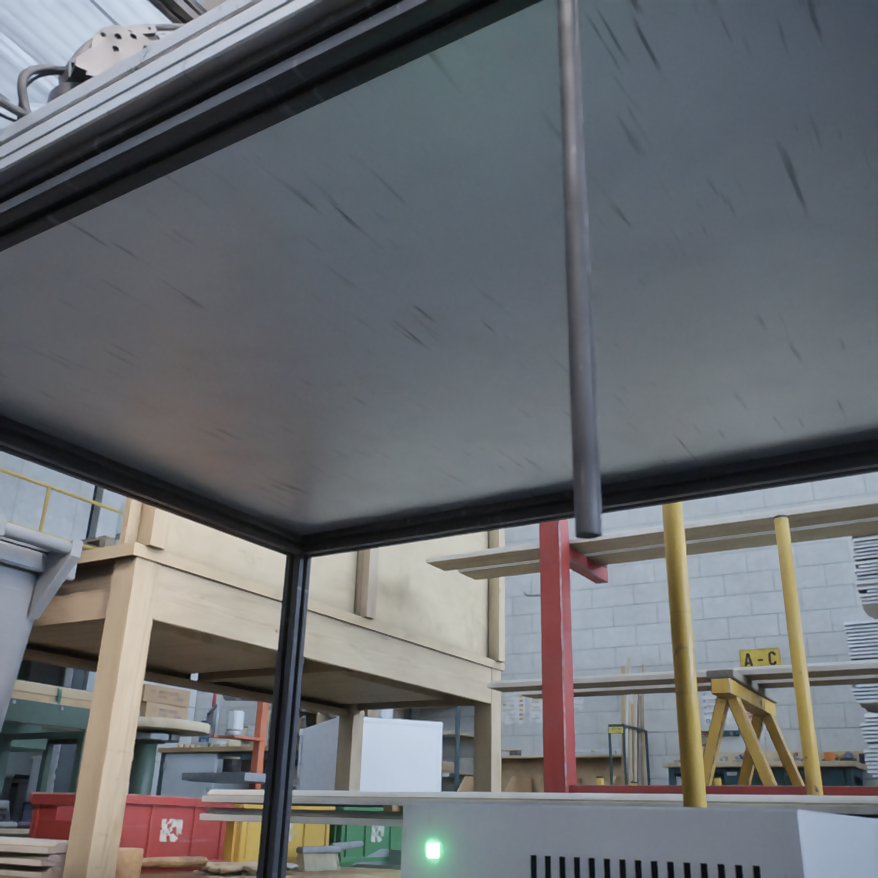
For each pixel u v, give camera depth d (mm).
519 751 8999
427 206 691
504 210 692
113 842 1783
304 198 686
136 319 860
